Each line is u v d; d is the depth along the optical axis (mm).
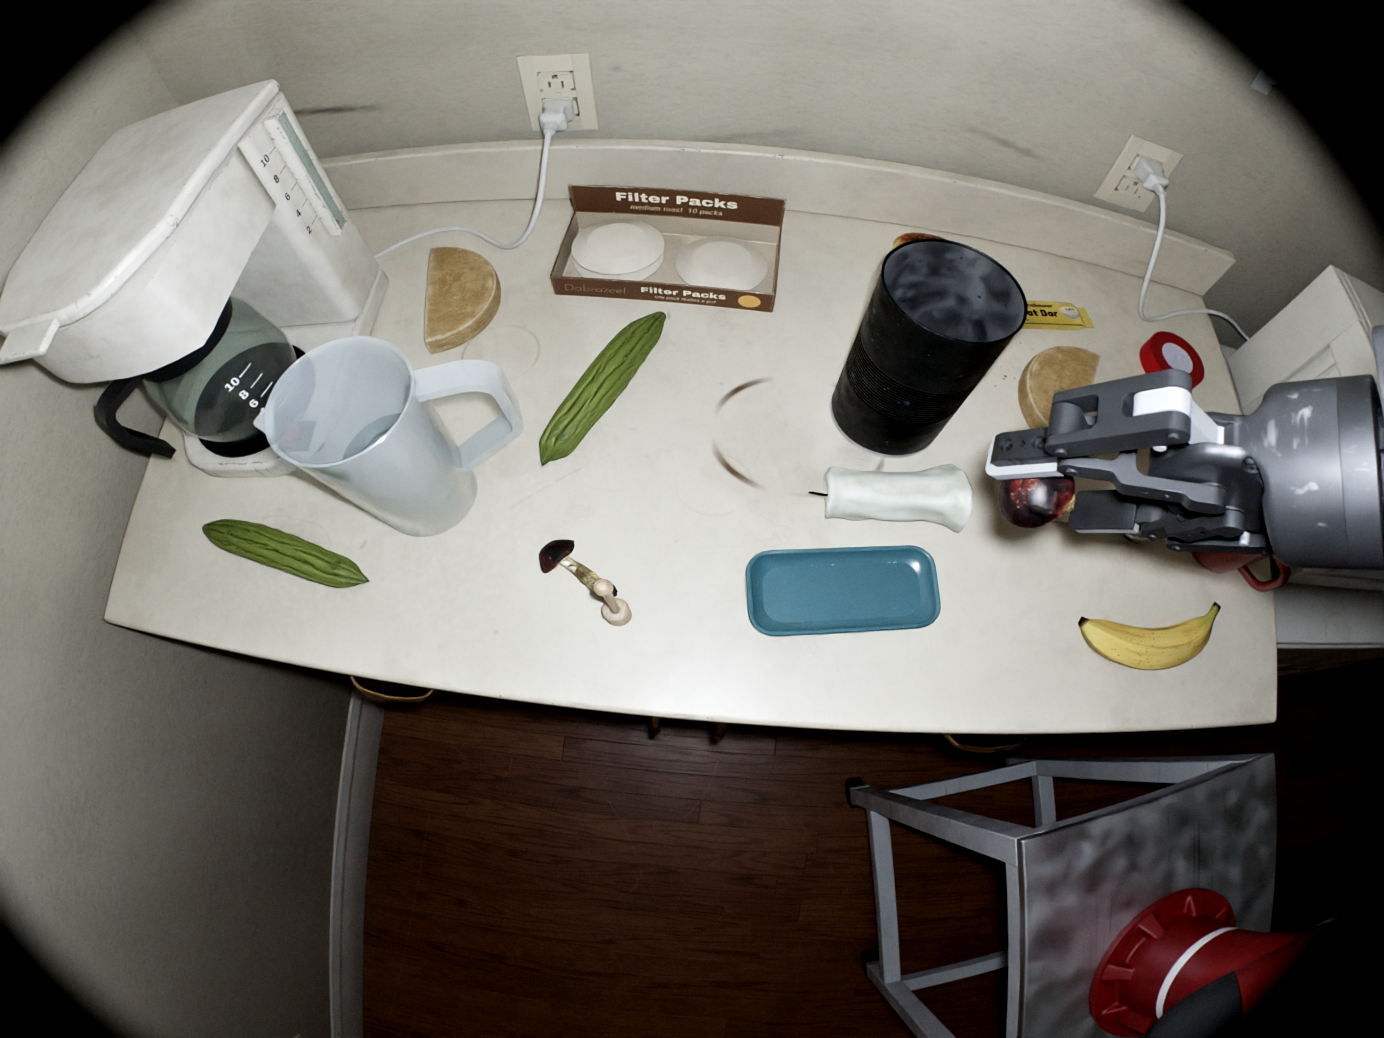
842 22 444
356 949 1174
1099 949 499
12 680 454
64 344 325
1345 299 433
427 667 535
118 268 299
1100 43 384
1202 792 548
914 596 540
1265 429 165
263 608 553
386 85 545
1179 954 424
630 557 562
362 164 632
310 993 970
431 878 1270
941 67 474
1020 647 528
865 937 1208
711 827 1305
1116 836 542
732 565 558
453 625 546
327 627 547
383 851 1289
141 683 668
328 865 1134
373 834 1302
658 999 1173
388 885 1262
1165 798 550
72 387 517
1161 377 179
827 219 682
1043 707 511
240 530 539
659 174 649
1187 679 510
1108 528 283
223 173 349
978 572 551
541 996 1176
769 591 544
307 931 1012
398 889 1260
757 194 665
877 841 1099
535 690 528
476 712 1392
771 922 1231
